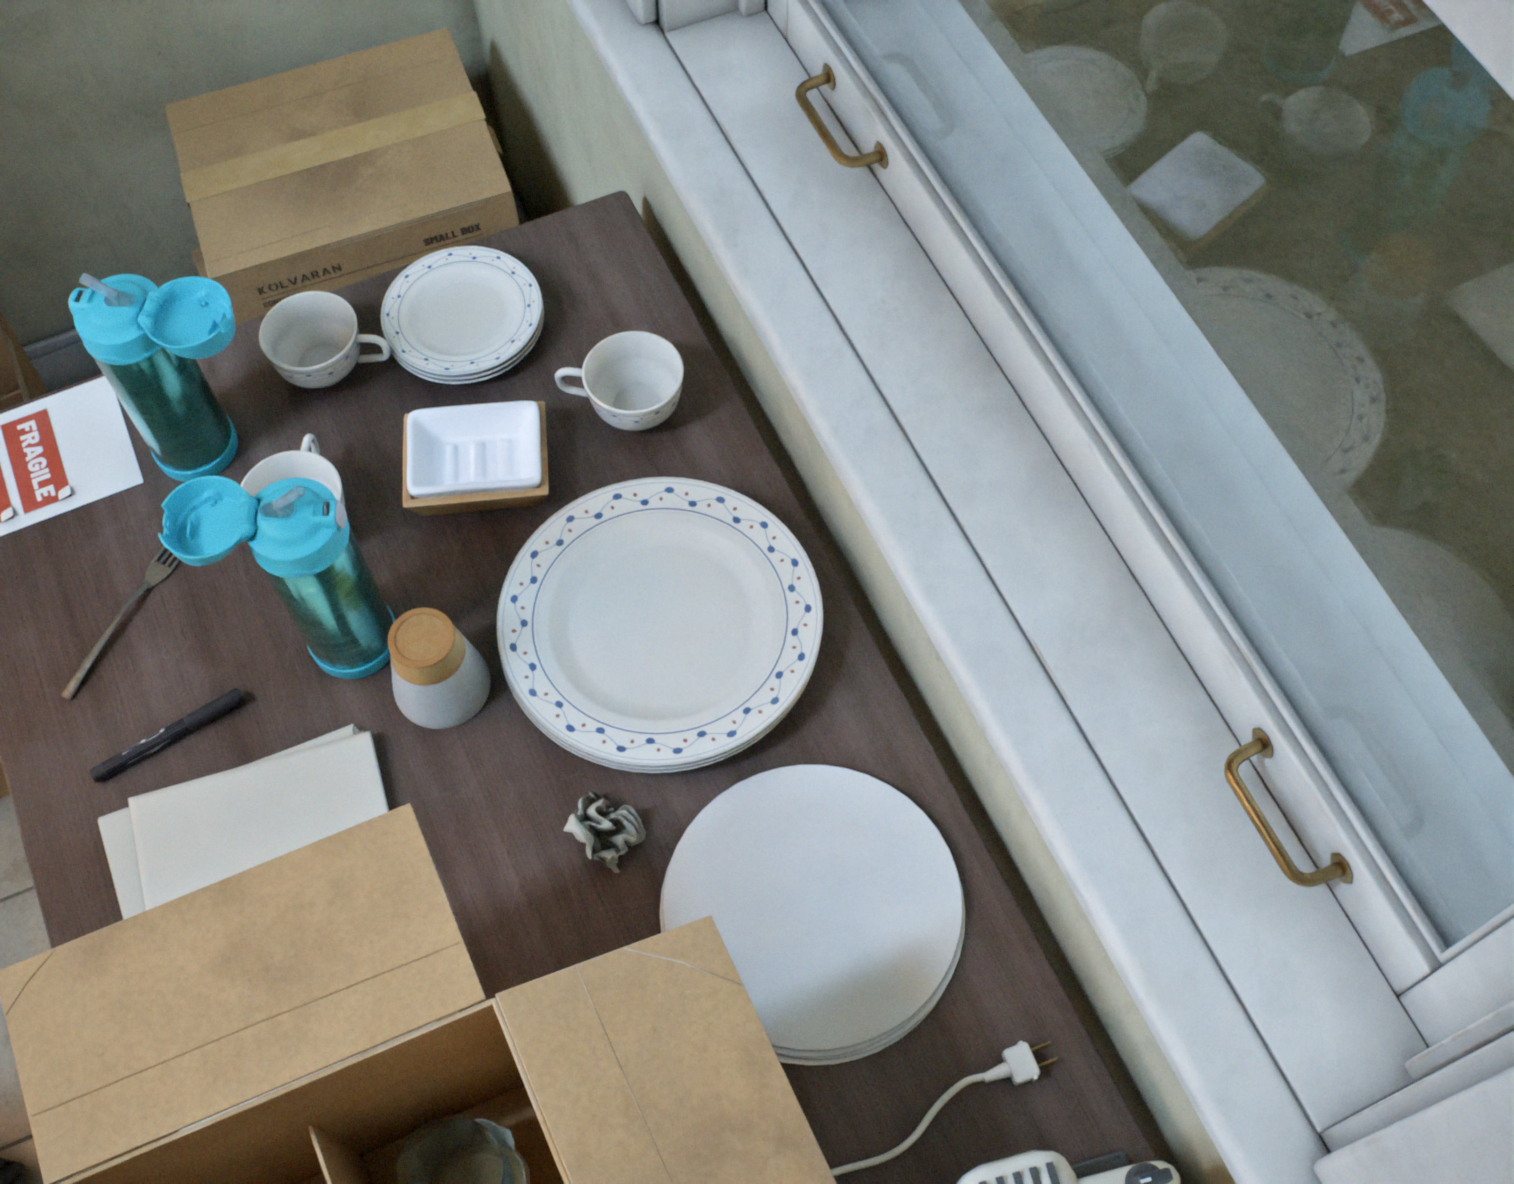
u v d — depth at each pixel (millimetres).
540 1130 1163
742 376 1518
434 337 1467
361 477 1423
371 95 1929
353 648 1289
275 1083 946
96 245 2177
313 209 1847
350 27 2061
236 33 1991
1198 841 987
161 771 1295
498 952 1231
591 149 1763
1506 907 817
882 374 1143
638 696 1306
